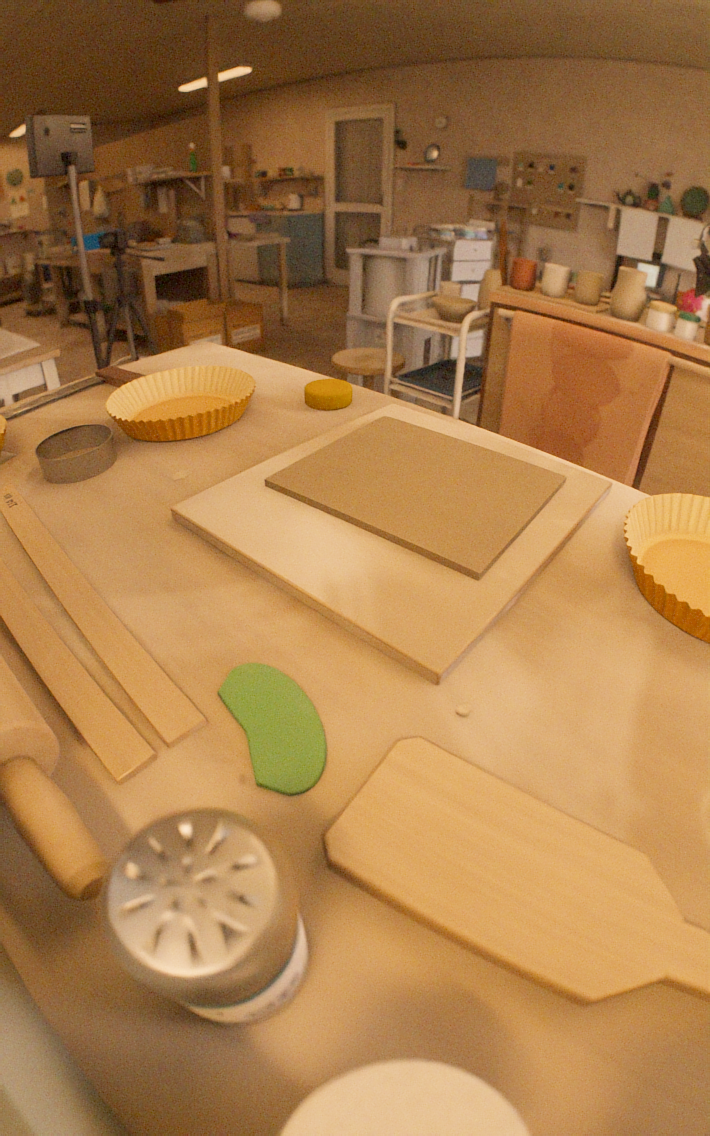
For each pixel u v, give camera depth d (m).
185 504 0.492
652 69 2.925
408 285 2.616
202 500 0.498
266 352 3.863
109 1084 0.161
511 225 4.458
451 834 0.253
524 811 0.263
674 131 3.117
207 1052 0.179
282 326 4.507
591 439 1.591
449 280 3.060
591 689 0.347
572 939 0.209
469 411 3.007
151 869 0.155
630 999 0.195
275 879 0.159
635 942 0.204
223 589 0.420
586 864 0.238
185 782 0.288
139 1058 0.173
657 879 0.228
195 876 0.154
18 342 1.633
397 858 0.243
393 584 0.409
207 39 2.696
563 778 0.294
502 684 0.351
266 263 6.017
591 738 0.316
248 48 3.519
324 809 0.280
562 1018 0.192
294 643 0.377
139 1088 0.162
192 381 0.751
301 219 5.593
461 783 0.276
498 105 3.892
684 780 0.289
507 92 3.772
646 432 1.541
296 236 5.664
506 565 0.430
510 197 4.318
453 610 0.388
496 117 3.970
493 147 4.151
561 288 1.565
